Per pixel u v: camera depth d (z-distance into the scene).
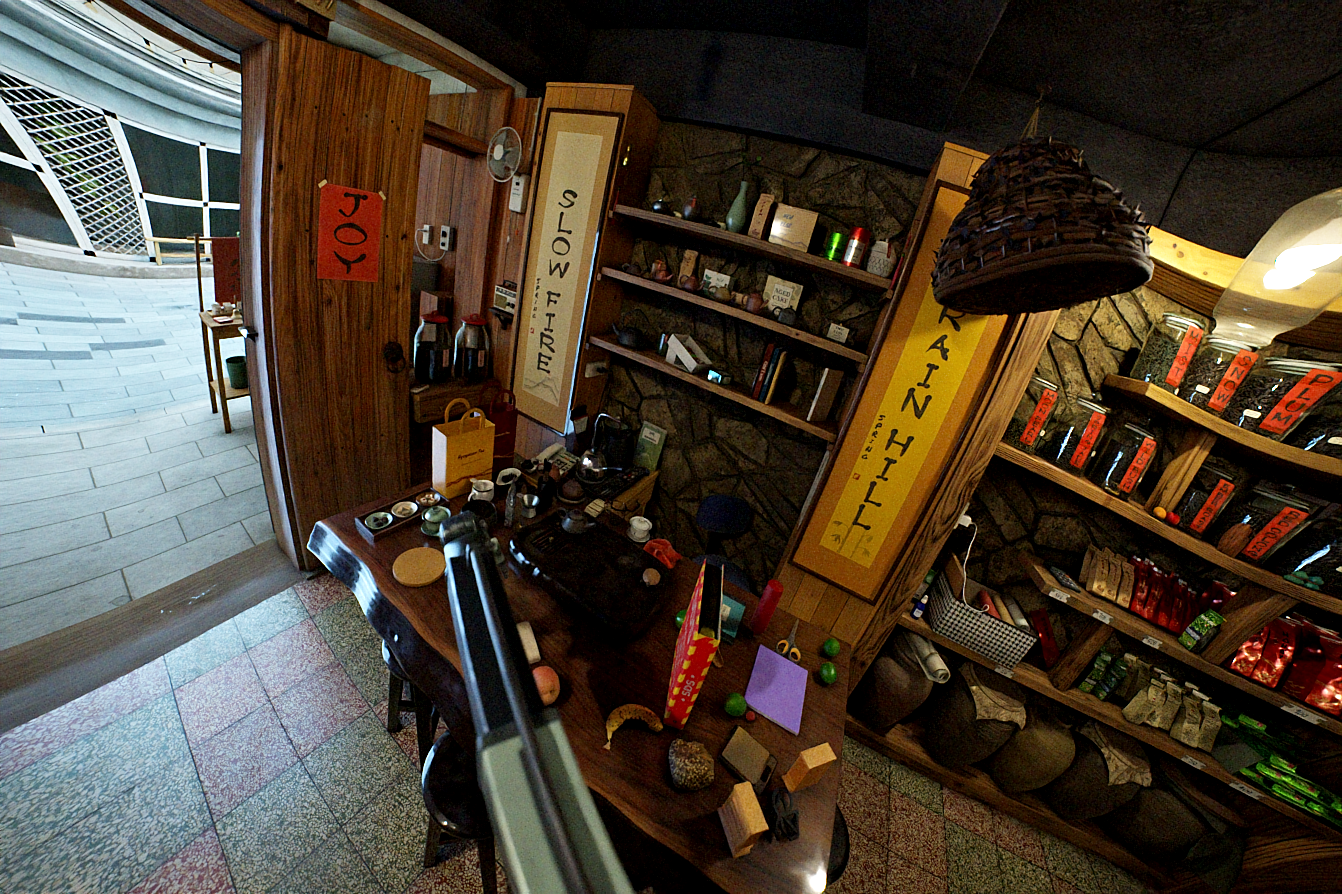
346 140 1.214
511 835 0.309
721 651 1.172
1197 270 0.870
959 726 1.561
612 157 1.604
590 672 0.990
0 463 1.504
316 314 1.384
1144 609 1.250
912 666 1.615
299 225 1.204
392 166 1.400
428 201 2.517
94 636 1.053
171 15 0.868
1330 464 0.853
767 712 1.010
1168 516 1.085
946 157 1.145
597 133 1.615
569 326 1.928
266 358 1.298
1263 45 0.690
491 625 0.467
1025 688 1.687
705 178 1.777
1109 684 1.341
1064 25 0.794
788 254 1.468
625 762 0.816
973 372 1.271
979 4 0.665
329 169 1.210
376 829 1.020
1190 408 0.977
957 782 1.646
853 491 1.553
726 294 1.646
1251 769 1.101
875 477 1.503
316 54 0.987
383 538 1.153
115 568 1.268
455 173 2.357
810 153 1.548
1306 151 0.854
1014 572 1.601
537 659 0.967
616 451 1.964
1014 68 1.044
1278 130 0.824
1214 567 1.212
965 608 1.464
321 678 1.351
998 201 0.805
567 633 1.074
